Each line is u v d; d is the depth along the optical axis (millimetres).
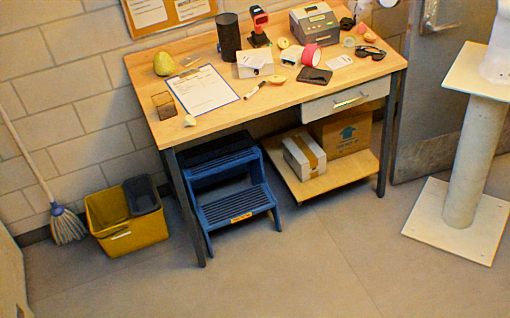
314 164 2693
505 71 2001
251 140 2688
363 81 2221
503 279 2477
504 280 2472
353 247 2683
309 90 2171
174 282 2632
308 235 2762
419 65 2392
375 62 2268
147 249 2794
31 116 2400
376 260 2615
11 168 2536
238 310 2489
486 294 2430
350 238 2724
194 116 2114
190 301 2547
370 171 2762
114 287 2644
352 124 2714
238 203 2666
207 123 2081
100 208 2833
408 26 2245
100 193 2773
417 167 2892
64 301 2613
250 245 2751
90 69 2364
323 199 2928
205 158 2624
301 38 2362
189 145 2877
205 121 2091
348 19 2503
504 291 2433
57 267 2765
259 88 2202
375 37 2350
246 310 2485
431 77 2464
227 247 2755
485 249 2587
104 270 2724
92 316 2538
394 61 2260
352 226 2777
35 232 2846
